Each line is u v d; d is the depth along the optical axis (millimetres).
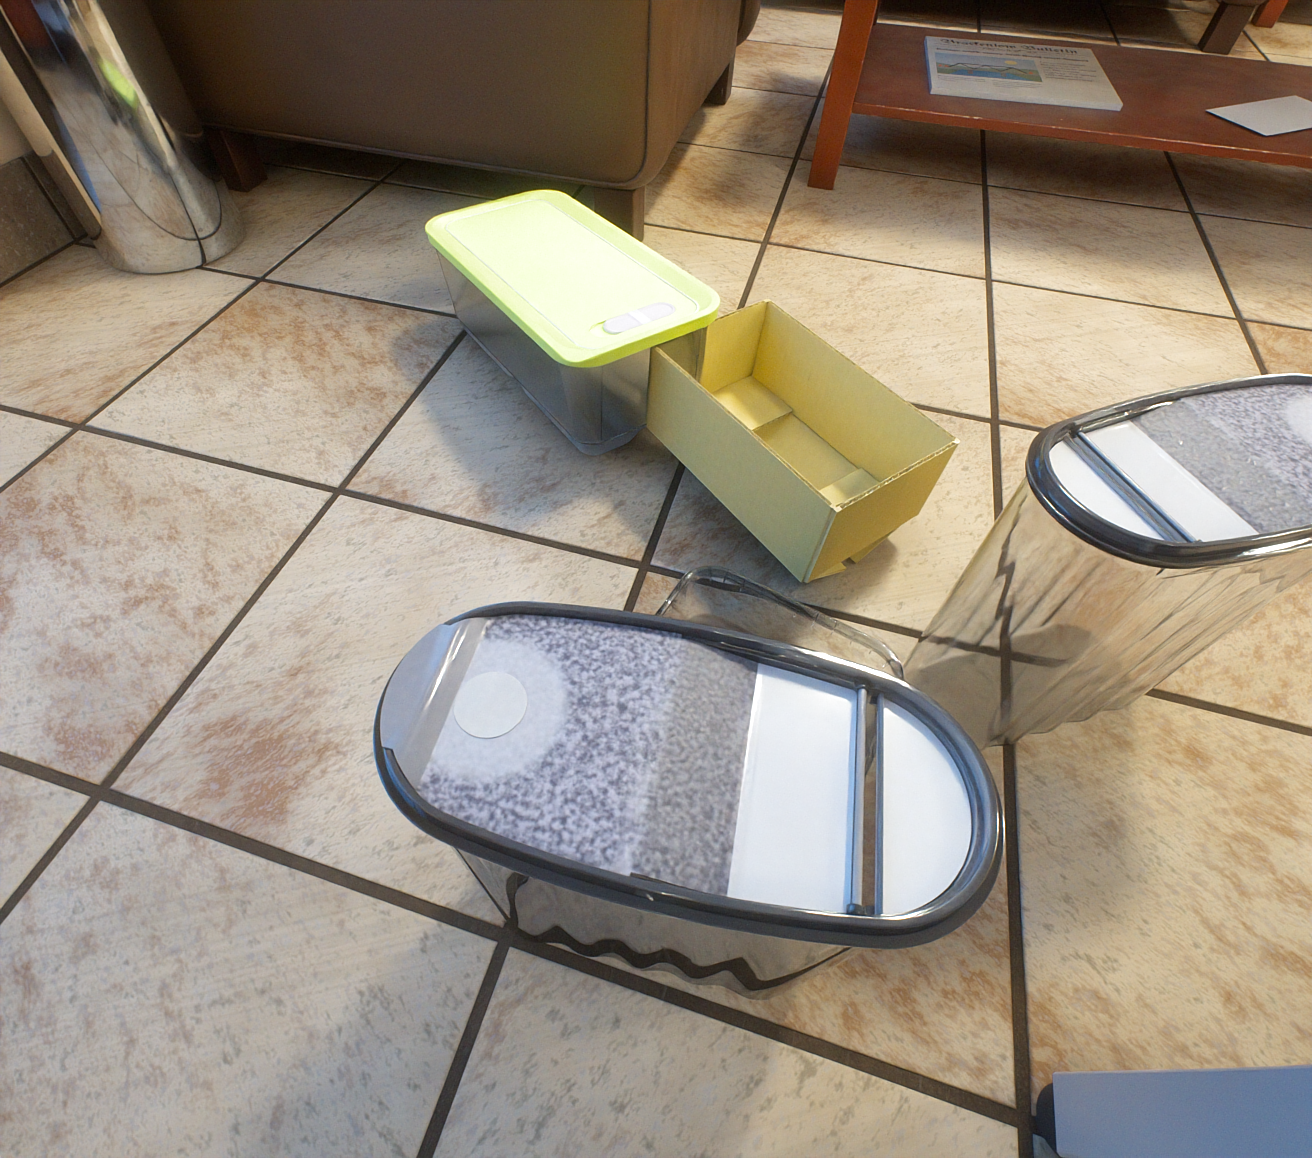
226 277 955
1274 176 1220
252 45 892
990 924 464
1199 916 470
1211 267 1019
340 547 658
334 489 708
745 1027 427
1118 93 1107
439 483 713
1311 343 898
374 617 609
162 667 574
